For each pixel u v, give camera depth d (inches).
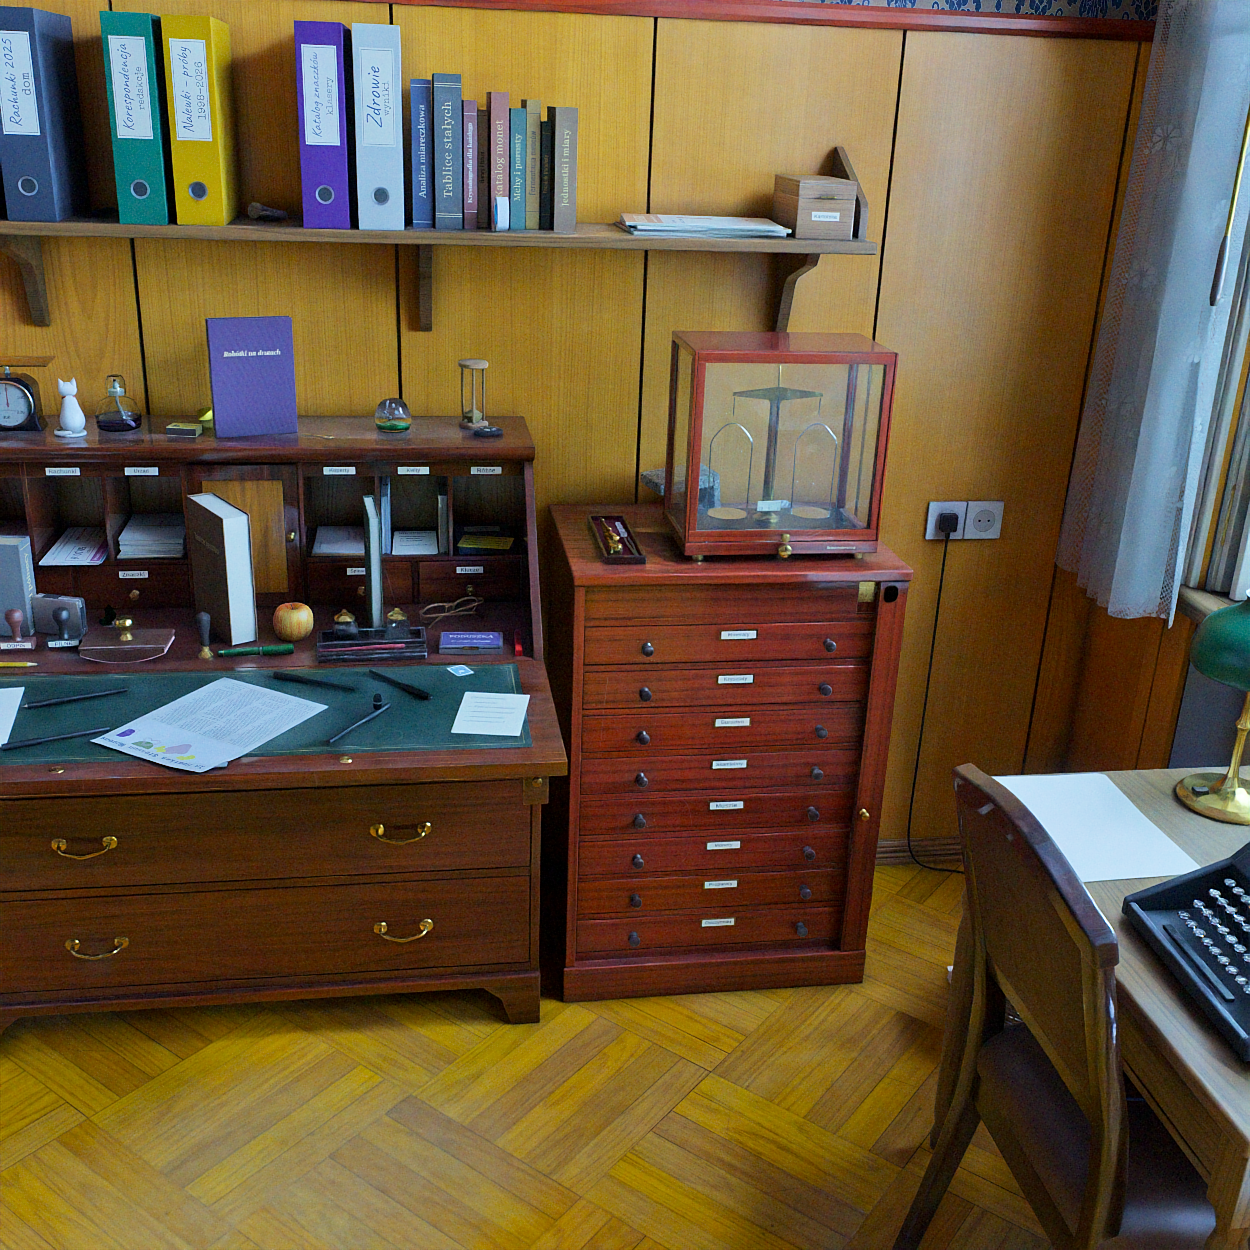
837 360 90.68
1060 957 59.91
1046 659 120.94
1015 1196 87.41
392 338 101.83
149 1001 95.97
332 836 93.93
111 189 95.10
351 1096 93.80
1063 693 122.53
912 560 115.30
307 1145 89.28
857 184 97.59
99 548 97.41
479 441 96.22
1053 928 59.85
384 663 89.84
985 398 110.93
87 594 96.38
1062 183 105.37
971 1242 83.69
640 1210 85.11
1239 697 107.54
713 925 104.85
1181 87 94.33
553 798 109.79
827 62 99.38
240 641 91.84
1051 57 101.72
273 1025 100.61
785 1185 87.55
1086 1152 66.01
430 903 97.12
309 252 98.67
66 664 87.70
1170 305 94.62
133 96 83.74
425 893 96.75
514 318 102.69
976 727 122.43
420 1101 93.59
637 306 103.79
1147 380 99.96
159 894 93.57
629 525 100.45
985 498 114.23
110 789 74.08
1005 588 117.67
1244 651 74.64
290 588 98.52
